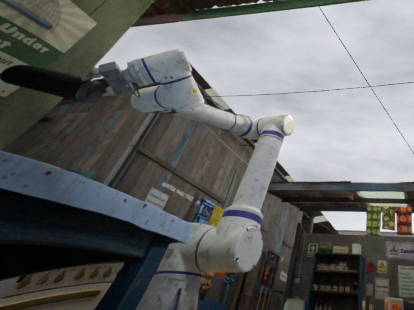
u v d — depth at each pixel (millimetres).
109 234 747
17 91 1487
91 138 4965
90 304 2386
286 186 5227
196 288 1188
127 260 830
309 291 5795
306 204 7103
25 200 622
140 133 4749
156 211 817
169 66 1091
